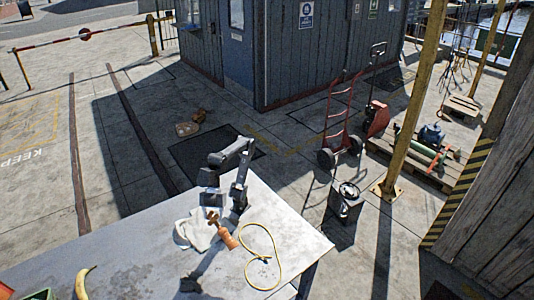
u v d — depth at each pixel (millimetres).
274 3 3390
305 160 3081
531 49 1068
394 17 5478
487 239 1472
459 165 2663
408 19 6885
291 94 4294
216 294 981
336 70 4826
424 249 1929
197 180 1006
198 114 3736
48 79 5476
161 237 1227
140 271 1045
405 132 2192
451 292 1590
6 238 1911
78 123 3742
